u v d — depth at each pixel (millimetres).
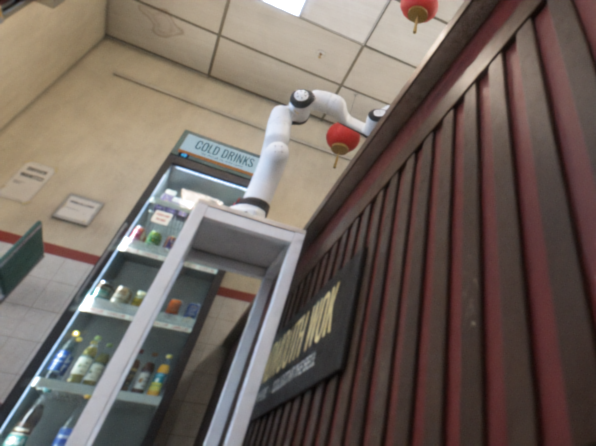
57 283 2304
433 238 679
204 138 2848
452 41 970
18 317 2115
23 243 1287
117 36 3568
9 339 2039
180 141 2739
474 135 698
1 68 2428
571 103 514
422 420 479
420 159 904
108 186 2806
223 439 1471
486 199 589
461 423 407
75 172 2750
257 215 1490
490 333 448
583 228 402
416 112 1086
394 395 561
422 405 493
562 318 360
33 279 2256
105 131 3045
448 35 959
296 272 1605
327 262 1218
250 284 2868
